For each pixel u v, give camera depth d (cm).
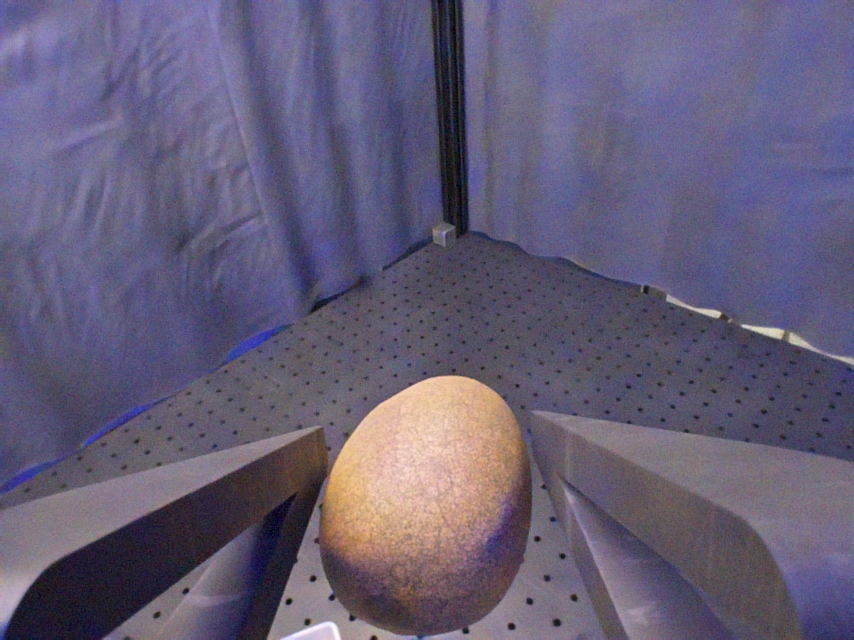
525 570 47.5
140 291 60.7
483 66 81.4
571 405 62.5
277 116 67.0
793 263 65.6
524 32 74.0
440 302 80.5
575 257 86.5
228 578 8.9
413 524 9.3
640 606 8.0
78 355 59.4
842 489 5.1
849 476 5.5
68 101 50.0
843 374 64.0
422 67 81.7
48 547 5.2
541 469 11.5
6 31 45.5
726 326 72.2
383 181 83.0
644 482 6.6
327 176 74.8
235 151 63.7
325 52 69.2
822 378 63.7
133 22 52.8
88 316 58.7
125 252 58.1
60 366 58.2
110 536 5.5
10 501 56.8
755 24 57.0
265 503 9.0
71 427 60.7
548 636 43.2
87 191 53.6
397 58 78.1
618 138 72.0
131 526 5.8
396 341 73.8
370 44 72.6
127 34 52.7
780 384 63.3
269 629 9.1
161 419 64.8
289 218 72.5
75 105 50.5
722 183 65.6
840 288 62.9
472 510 9.4
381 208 84.7
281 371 70.3
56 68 48.6
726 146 63.8
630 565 8.6
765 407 60.6
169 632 8.2
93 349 60.5
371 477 10.1
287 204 71.7
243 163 64.8
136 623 46.0
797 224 63.0
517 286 82.7
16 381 54.8
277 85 65.7
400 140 84.2
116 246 57.3
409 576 9.4
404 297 82.2
